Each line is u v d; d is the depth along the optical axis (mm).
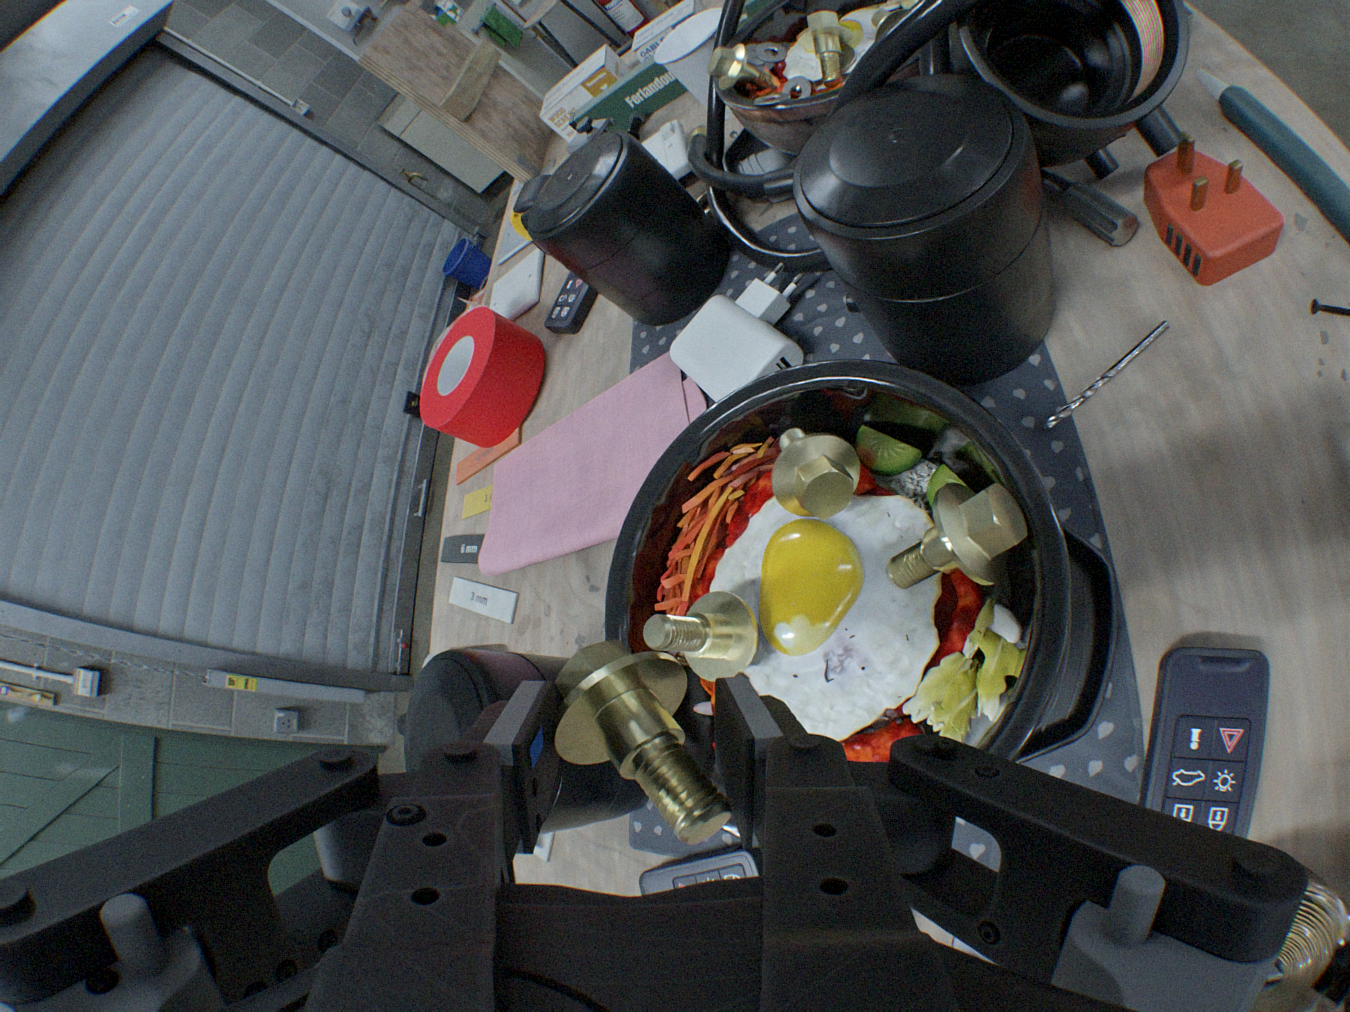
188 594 1377
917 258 161
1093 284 208
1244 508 149
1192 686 137
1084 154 183
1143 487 178
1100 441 193
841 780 66
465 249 2426
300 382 1877
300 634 1669
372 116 2409
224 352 1624
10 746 841
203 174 1575
